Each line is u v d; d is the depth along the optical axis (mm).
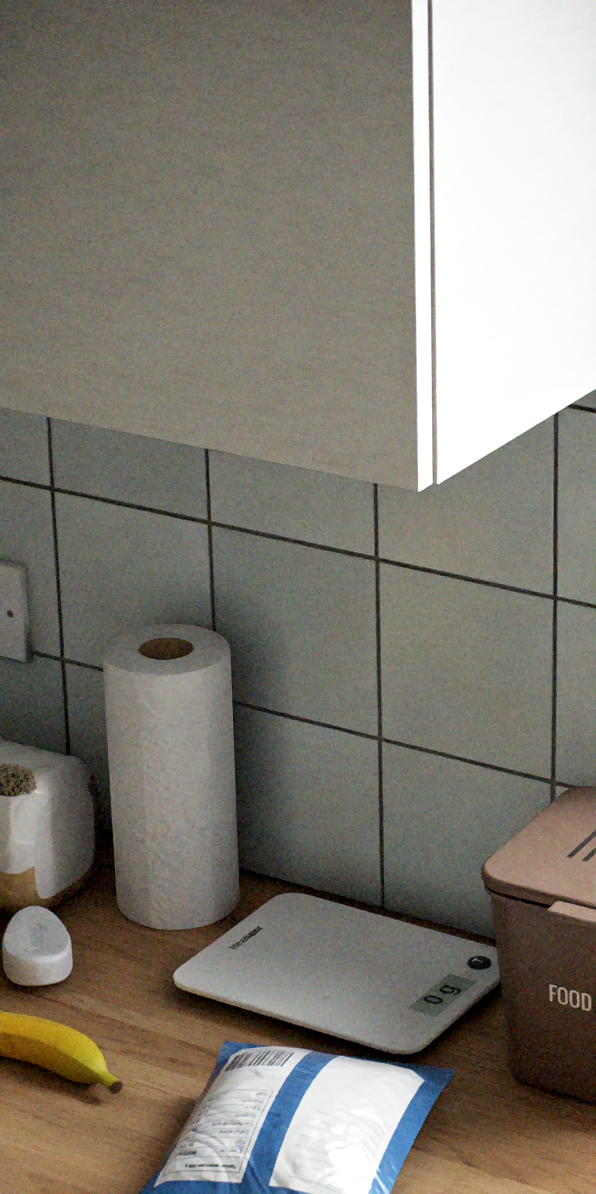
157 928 2525
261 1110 2132
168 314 2035
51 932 2471
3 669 2672
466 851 2475
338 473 2009
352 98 1897
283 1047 2237
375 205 1918
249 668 2525
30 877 2507
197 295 2016
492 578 2364
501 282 2010
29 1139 2248
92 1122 2267
